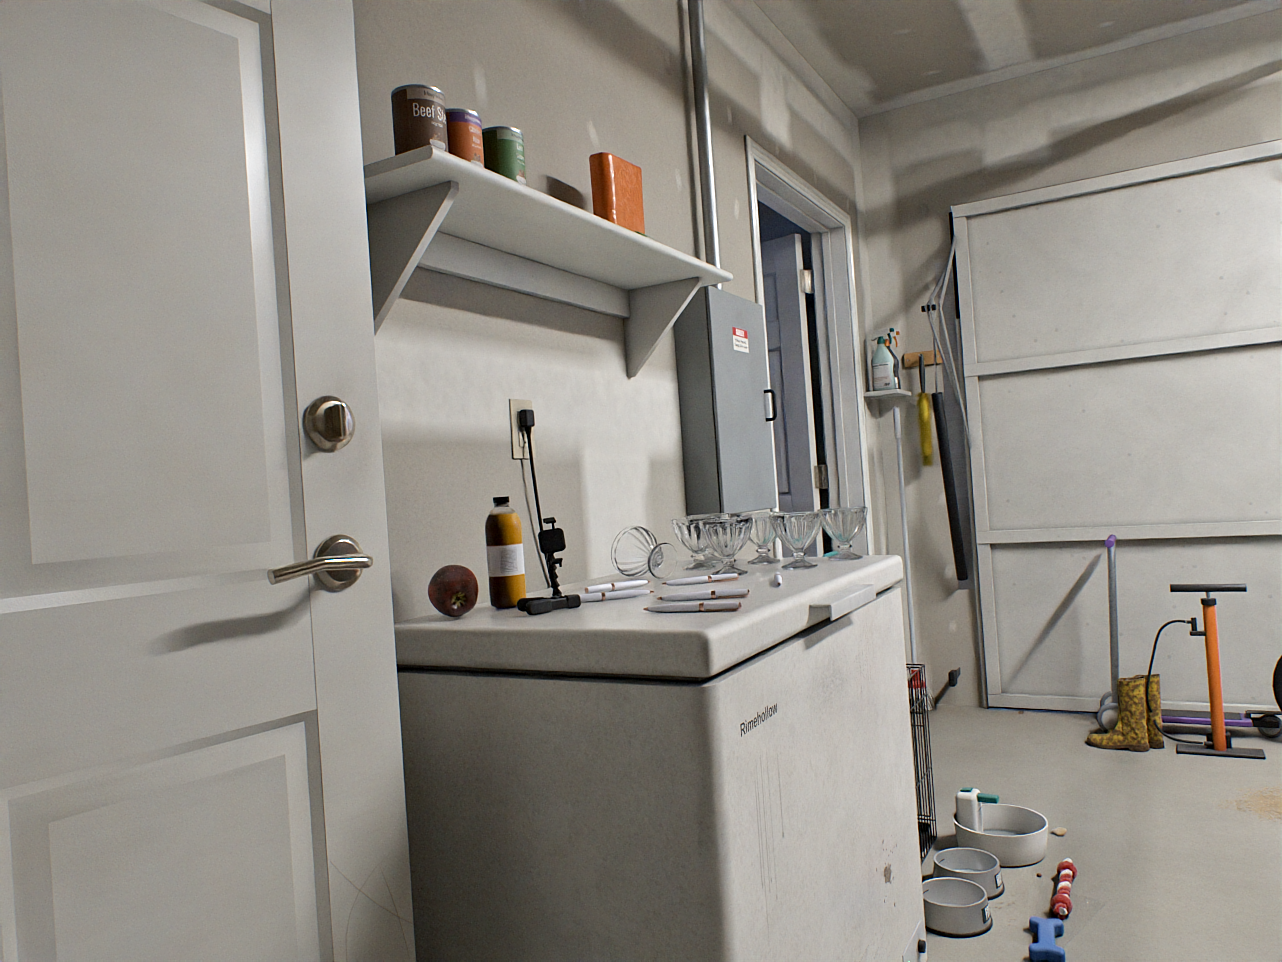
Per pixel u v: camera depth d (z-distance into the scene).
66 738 0.829
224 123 0.984
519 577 1.421
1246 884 2.149
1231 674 3.446
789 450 3.882
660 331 2.086
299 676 1.011
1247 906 2.046
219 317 0.967
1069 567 3.706
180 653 0.912
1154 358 3.542
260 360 1.000
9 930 0.790
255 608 0.976
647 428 2.201
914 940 1.767
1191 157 3.482
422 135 1.295
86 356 0.863
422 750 1.279
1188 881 2.184
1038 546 3.760
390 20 1.522
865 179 4.082
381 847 1.079
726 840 1.079
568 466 1.896
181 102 0.949
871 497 3.881
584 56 2.060
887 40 3.373
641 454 2.168
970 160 3.867
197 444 0.940
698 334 2.326
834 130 3.757
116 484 0.877
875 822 1.601
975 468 3.844
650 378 2.231
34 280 0.833
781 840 1.222
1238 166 3.396
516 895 1.205
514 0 1.837
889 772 1.699
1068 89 3.679
